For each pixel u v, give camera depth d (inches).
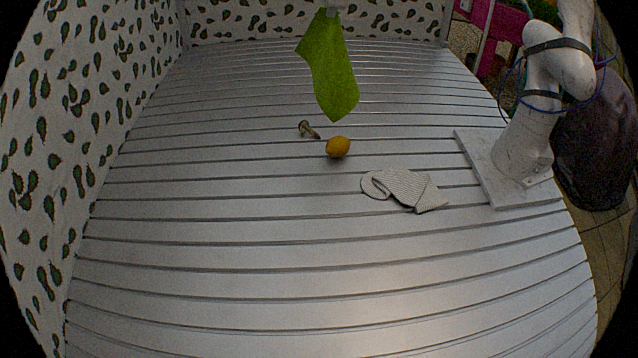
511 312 16.23
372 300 17.90
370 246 20.74
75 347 12.83
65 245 17.11
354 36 48.62
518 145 22.75
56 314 12.94
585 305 14.56
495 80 95.96
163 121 31.20
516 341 14.52
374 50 44.37
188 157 26.97
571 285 16.54
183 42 45.13
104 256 18.97
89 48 19.87
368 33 48.23
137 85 31.23
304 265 19.71
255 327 16.52
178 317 16.49
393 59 42.22
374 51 44.06
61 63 15.80
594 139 50.52
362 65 40.22
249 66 39.99
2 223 7.85
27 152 12.53
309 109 32.25
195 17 42.98
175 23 40.76
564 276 17.34
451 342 15.81
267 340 15.96
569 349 12.07
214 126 30.25
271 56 42.24
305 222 22.17
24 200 11.96
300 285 18.67
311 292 18.33
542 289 17.01
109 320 15.30
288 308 17.52
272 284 18.67
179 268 19.28
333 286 18.64
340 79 22.27
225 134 29.29
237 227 21.73
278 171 25.76
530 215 22.17
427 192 23.74
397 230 21.66
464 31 136.34
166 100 34.42
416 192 23.04
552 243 19.85
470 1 70.73
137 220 22.17
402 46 46.37
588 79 12.74
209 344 15.45
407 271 19.28
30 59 10.60
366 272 19.33
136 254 19.49
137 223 21.49
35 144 13.65
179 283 18.24
